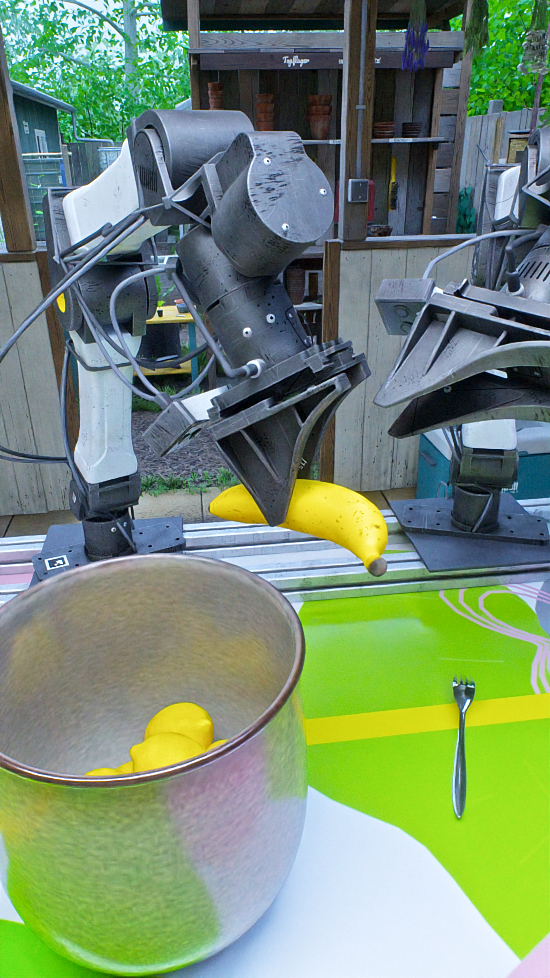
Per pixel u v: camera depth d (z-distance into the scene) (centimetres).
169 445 50.4
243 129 45.5
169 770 36.9
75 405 268.2
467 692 71.9
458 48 342.9
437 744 68.4
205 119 44.5
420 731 69.9
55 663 57.3
